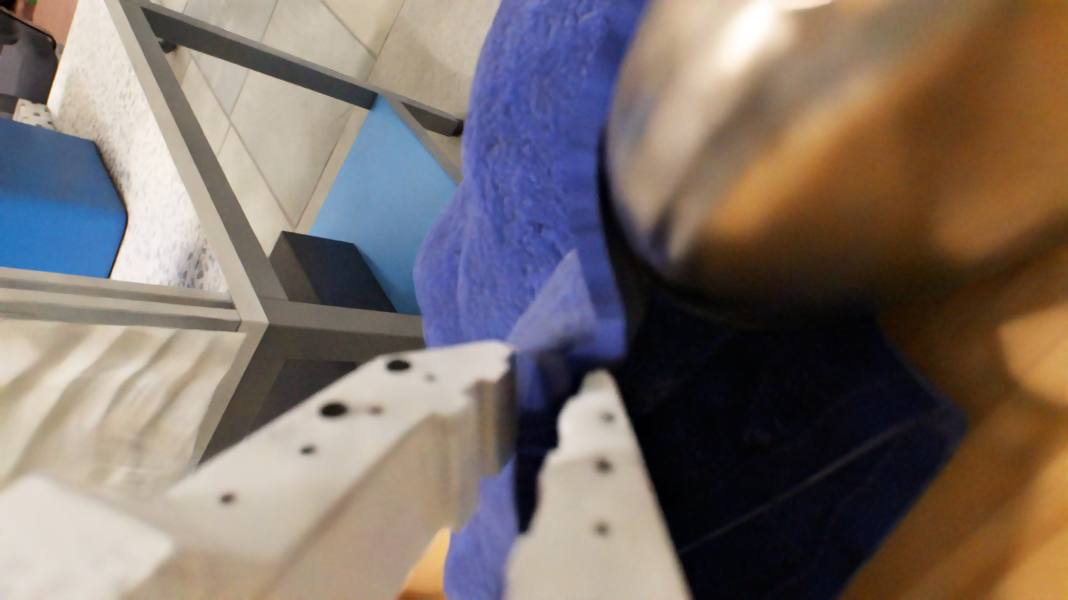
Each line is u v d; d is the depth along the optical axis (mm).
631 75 72
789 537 138
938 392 119
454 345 199
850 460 132
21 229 800
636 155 74
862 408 123
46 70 2557
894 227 82
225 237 728
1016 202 86
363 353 760
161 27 1183
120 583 50
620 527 71
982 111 64
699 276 83
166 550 53
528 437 93
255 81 2406
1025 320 121
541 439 93
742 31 59
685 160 68
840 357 127
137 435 635
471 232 176
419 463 87
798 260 83
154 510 66
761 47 58
